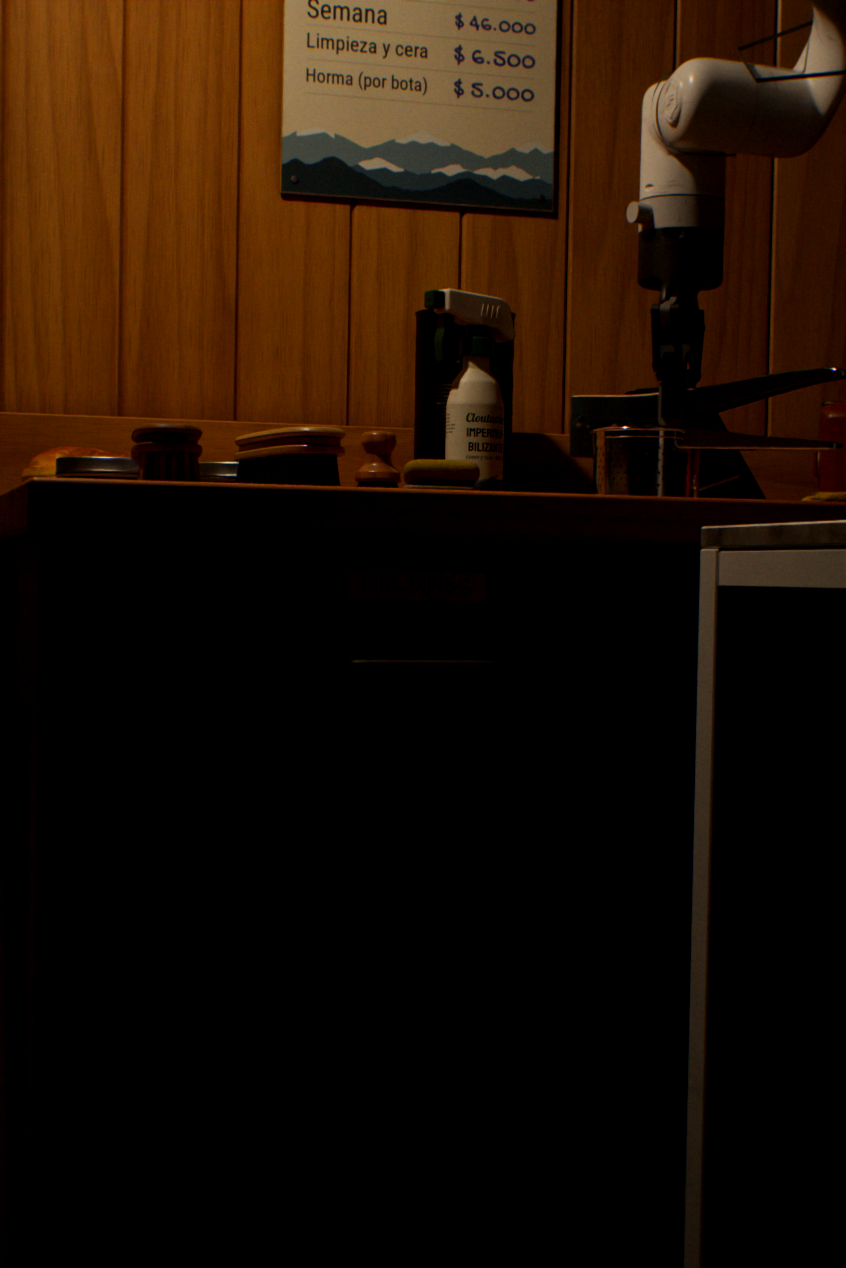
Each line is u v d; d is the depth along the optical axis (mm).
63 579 1490
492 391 1937
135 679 1498
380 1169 1829
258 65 2095
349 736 1564
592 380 2208
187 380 2087
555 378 2196
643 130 1781
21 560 1901
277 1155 1811
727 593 1442
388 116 2128
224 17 2083
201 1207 2072
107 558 1499
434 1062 2188
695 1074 1466
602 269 2206
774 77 1674
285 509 1511
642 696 1608
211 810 2111
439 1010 2187
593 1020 2237
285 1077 2144
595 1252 1896
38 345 2045
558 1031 2226
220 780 2113
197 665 1510
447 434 1938
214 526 1497
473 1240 1637
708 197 1767
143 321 2073
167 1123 2111
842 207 2281
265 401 2110
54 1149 1505
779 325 2266
